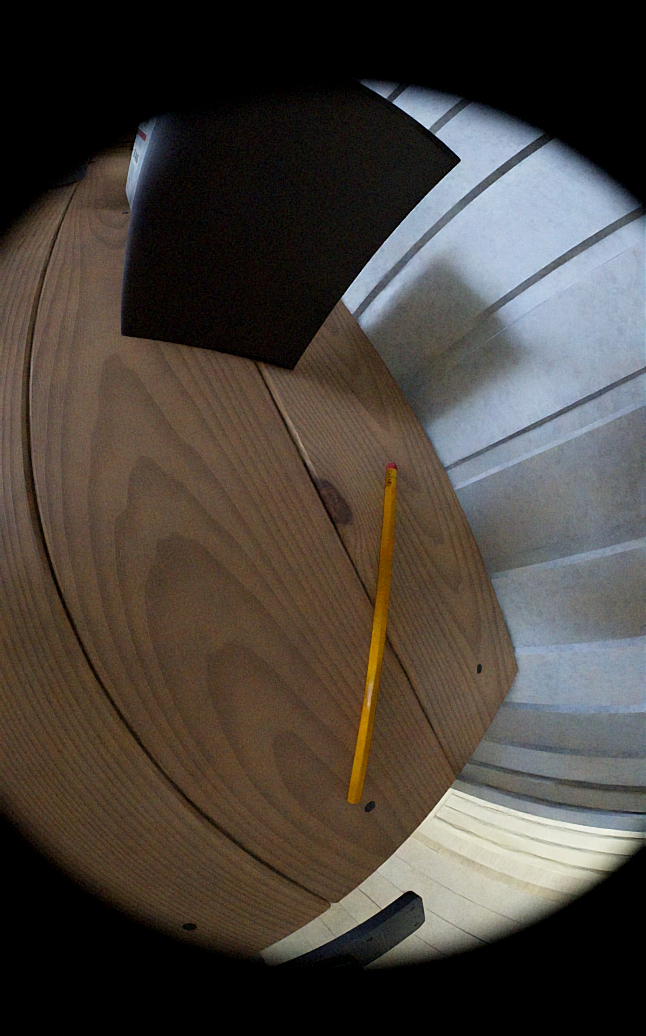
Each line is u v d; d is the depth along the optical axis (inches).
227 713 3.41
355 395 6.88
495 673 7.27
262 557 4.45
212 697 3.38
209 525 4.10
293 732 3.82
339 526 5.50
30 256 2.24
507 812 29.95
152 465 3.79
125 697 2.71
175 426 4.14
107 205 3.65
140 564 3.38
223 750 3.17
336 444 6.01
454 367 6.88
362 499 5.98
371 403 7.14
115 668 2.77
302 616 4.54
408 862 25.72
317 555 5.01
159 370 4.15
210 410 4.57
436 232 5.18
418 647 5.75
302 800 3.43
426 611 6.17
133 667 2.92
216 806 2.73
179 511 3.89
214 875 2.05
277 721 3.76
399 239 5.87
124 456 3.55
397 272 6.77
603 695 5.72
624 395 3.89
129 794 2.14
